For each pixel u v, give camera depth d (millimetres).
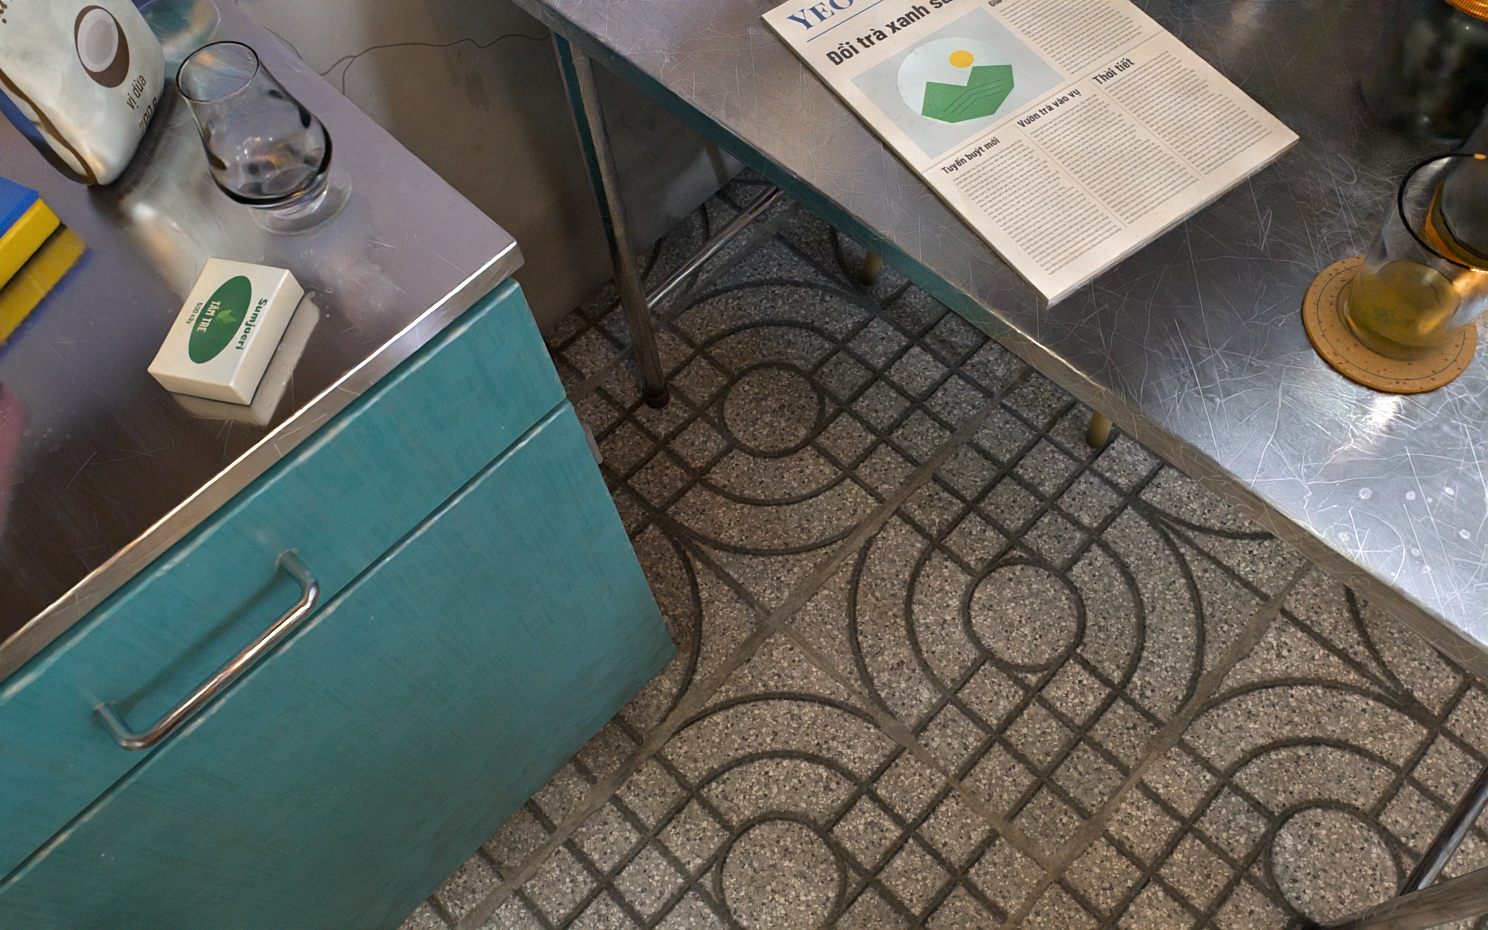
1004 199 716
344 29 1051
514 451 780
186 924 850
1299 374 654
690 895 1240
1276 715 1292
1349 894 1203
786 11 802
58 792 651
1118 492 1426
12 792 623
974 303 693
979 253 705
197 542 609
